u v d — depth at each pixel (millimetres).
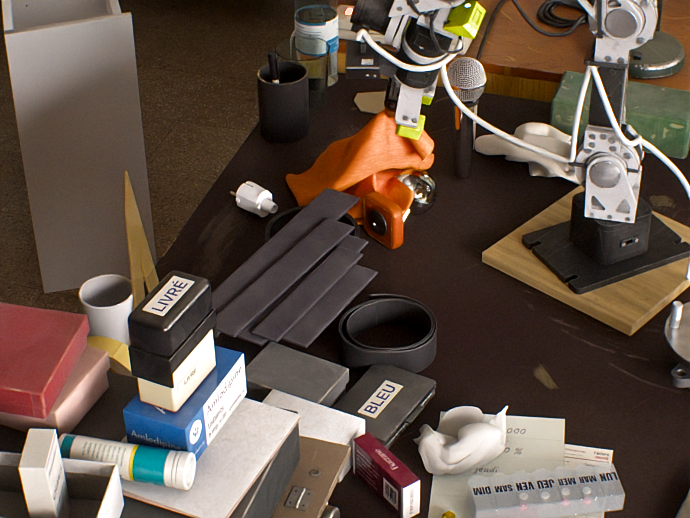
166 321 1114
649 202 1880
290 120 1990
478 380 1588
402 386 1551
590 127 1642
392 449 1498
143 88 3745
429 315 1625
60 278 2995
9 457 1131
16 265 3091
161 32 4018
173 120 3601
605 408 1545
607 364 1607
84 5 3173
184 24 4058
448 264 1769
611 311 1661
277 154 1987
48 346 1200
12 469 1139
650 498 1430
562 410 1544
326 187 1841
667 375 1589
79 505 1142
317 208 1784
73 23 2680
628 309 1663
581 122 1990
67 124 2795
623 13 1537
